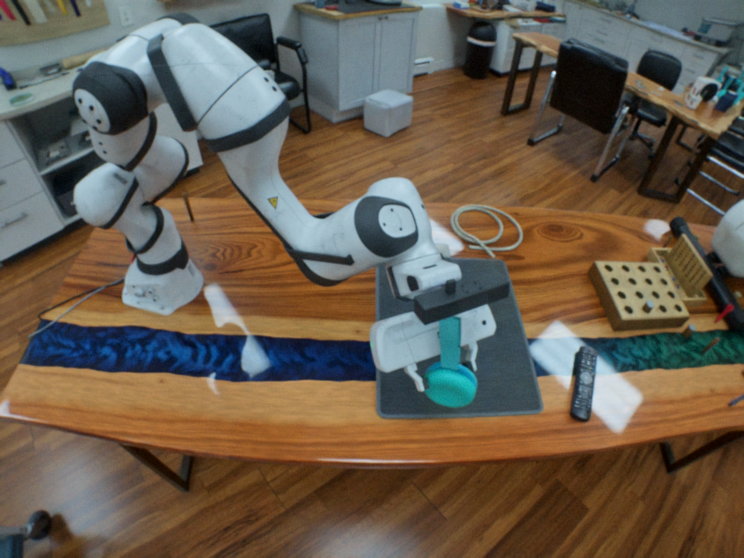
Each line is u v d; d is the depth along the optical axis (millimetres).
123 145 566
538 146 3065
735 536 1163
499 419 765
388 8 2597
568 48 2302
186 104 403
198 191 2471
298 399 782
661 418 751
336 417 760
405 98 2874
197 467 1341
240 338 872
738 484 1283
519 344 885
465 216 1191
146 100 424
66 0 1719
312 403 778
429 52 3891
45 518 1088
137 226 730
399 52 2968
